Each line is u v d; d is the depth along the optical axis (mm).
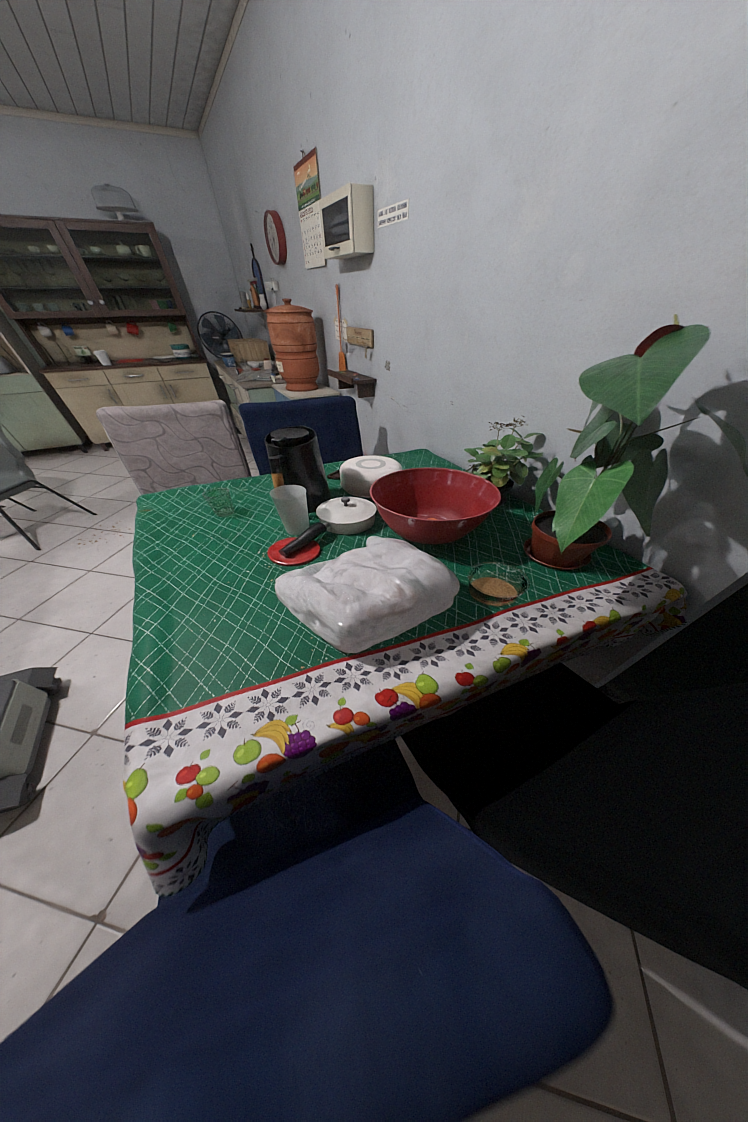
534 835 452
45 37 1551
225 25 1494
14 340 2660
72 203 2434
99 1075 212
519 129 694
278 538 888
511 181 745
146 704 519
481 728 760
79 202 2443
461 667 564
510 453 842
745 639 1436
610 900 319
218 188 2519
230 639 625
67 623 1539
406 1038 191
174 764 458
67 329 2761
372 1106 175
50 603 1642
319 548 836
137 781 438
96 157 2340
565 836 414
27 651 1418
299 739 480
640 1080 631
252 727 496
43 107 2110
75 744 1118
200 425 1411
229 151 2066
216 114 2023
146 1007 268
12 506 2425
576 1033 191
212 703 526
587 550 714
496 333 924
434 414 1298
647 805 392
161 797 423
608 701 812
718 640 1433
